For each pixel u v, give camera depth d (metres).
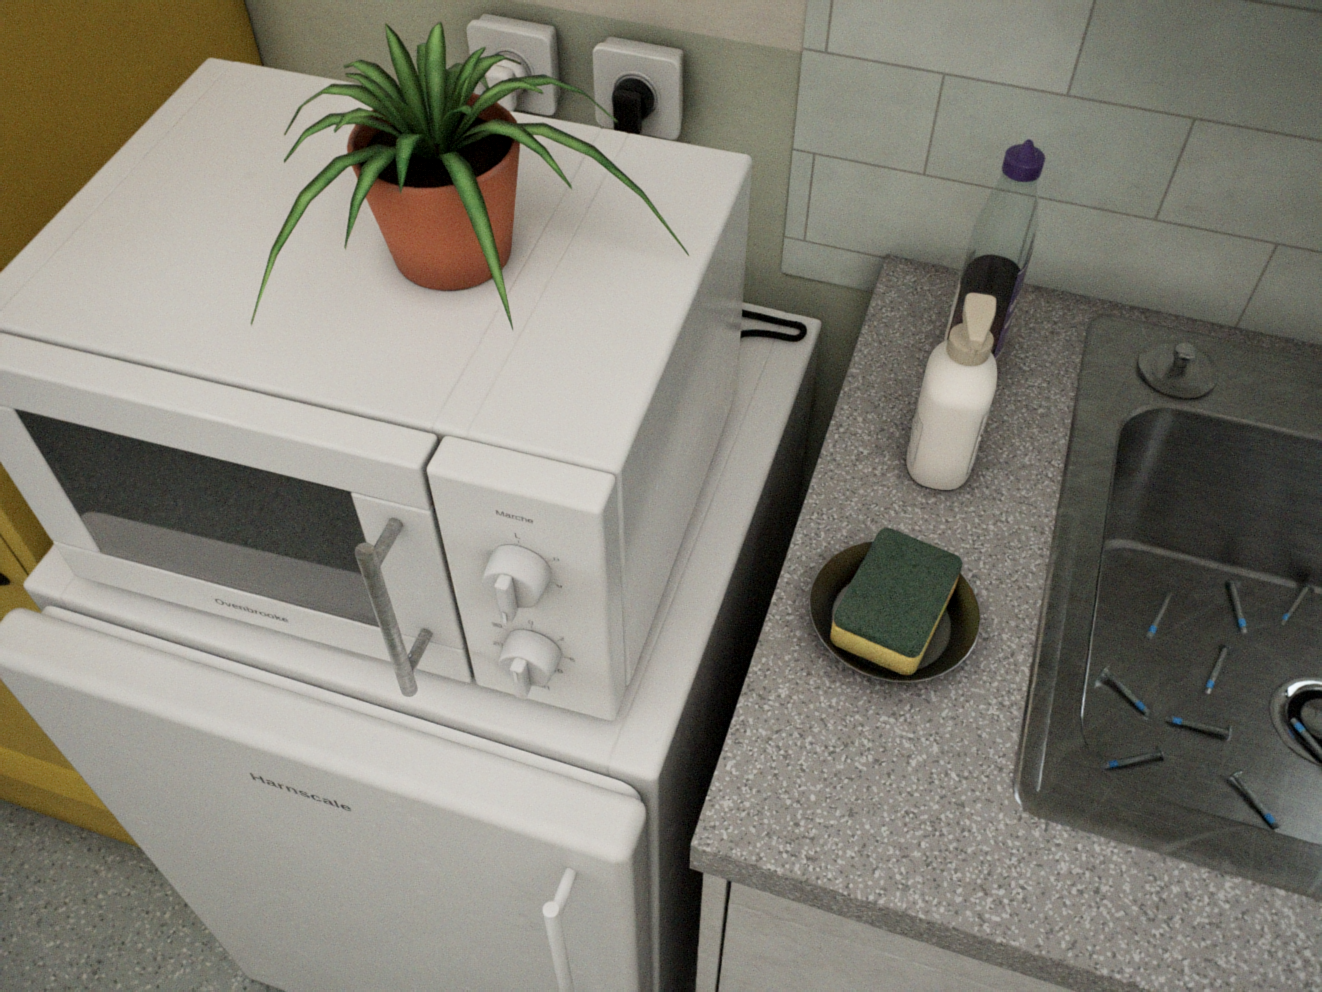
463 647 0.887
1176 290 1.091
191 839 1.169
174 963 1.642
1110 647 1.088
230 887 1.260
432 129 0.777
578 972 1.092
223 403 0.756
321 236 0.853
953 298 1.123
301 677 0.955
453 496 0.735
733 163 0.905
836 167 1.108
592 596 0.775
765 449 1.088
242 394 0.760
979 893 0.775
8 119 0.938
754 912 0.958
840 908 0.795
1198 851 0.788
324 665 0.948
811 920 0.932
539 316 0.802
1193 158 0.993
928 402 0.918
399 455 0.729
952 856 0.790
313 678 0.949
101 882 1.711
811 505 0.971
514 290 0.818
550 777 0.895
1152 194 1.028
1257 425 1.025
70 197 1.021
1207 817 0.804
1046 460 1.001
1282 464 1.043
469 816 0.886
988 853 0.791
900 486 0.984
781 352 1.164
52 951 1.651
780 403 1.123
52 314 0.803
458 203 0.747
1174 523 1.127
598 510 0.705
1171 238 1.054
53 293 0.816
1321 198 0.984
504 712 0.923
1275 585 1.130
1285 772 1.012
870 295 1.210
